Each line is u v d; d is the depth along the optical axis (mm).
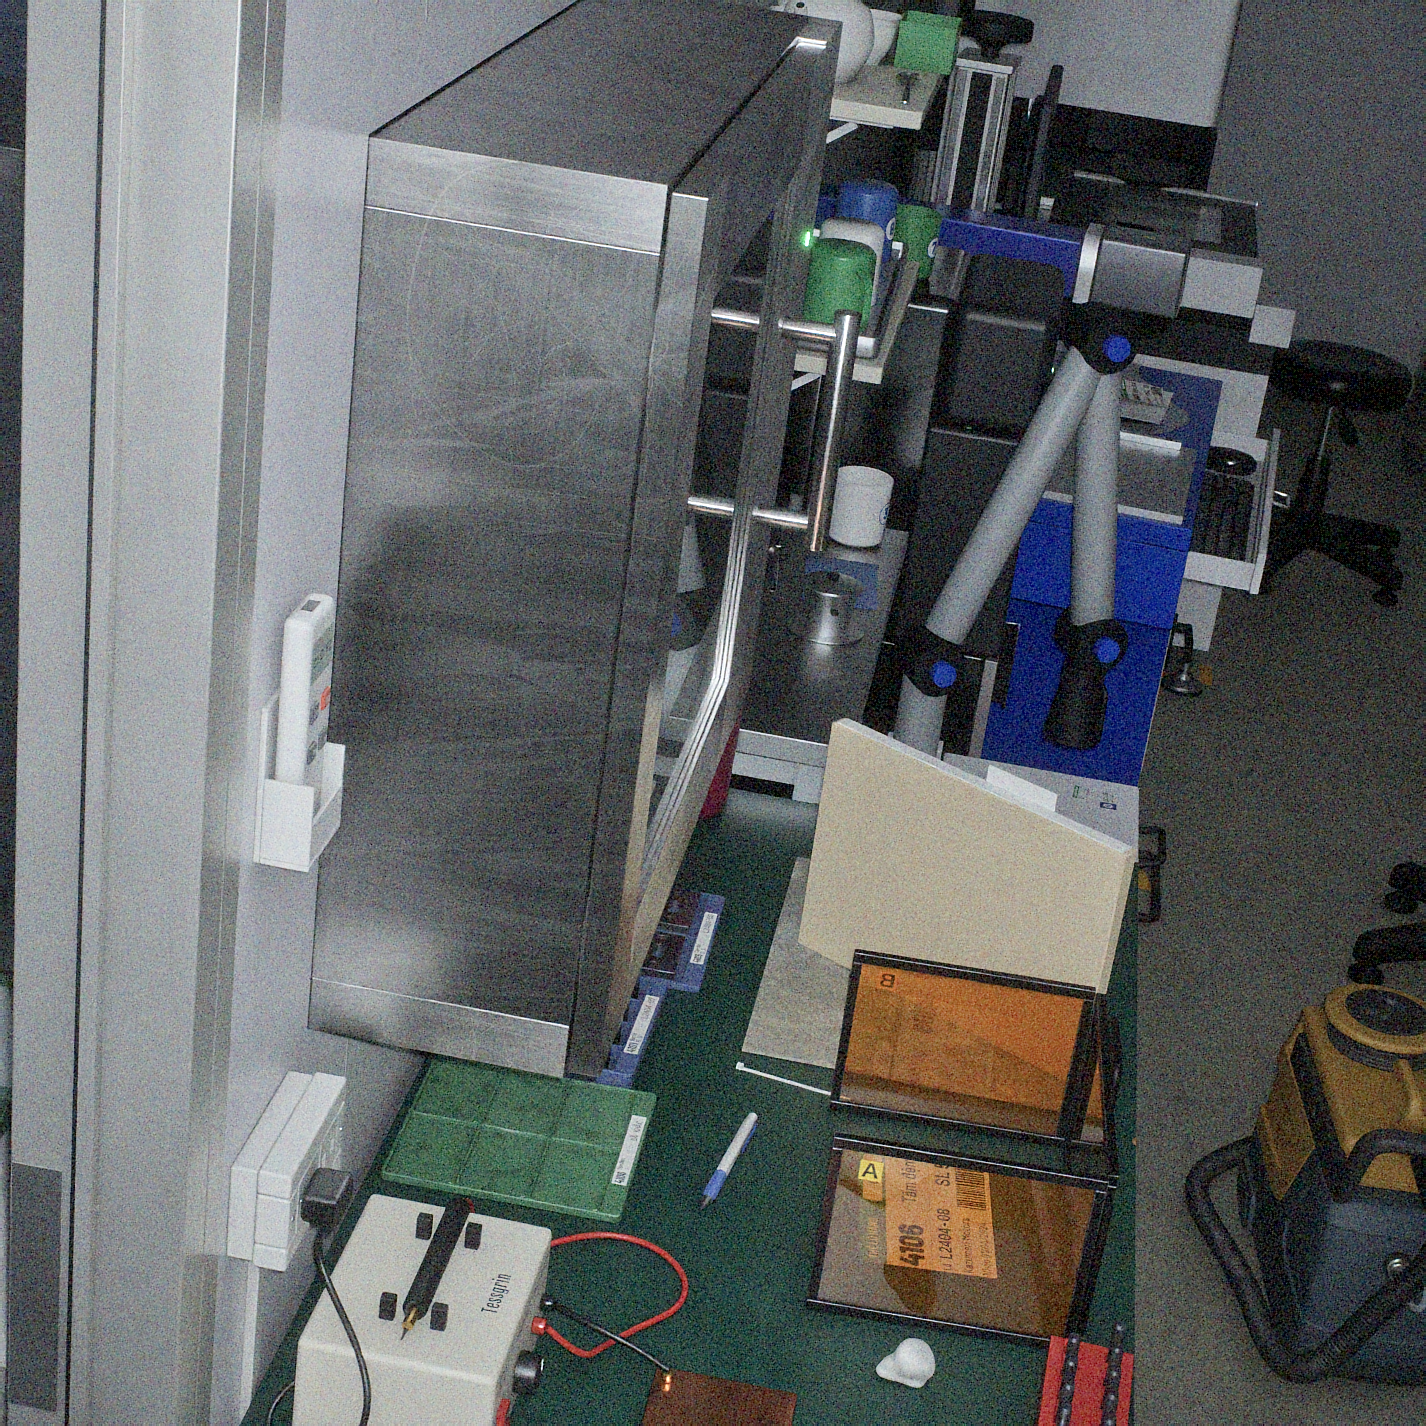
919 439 3381
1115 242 3743
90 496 1285
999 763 3394
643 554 1535
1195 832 4557
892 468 3402
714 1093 2098
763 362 1997
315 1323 1619
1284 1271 3176
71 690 1343
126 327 1259
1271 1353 3013
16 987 1421
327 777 1526
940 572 3449
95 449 1274
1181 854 4467
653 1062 2130
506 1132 2001
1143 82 4839
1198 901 4309
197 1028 1422
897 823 2229
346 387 1507
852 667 2838
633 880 1674
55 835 1379
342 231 1439
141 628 1322
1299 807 4713
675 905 2374
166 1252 1477
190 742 1344
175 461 1283
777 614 2955
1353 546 5826
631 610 1551
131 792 1361
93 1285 1490
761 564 2219
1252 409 4902
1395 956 4095
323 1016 1695
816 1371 1788
